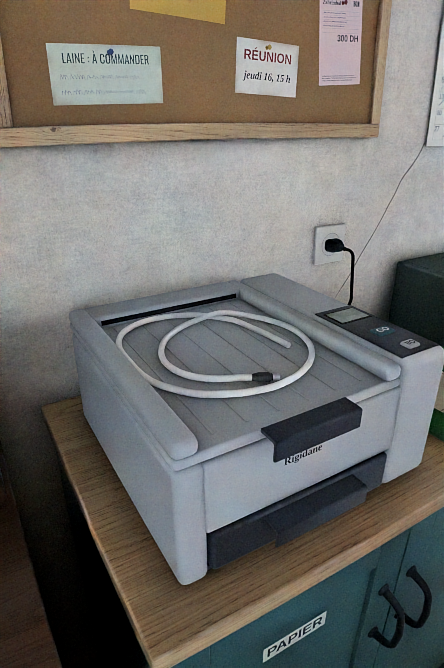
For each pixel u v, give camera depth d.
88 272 0.783
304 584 0.506
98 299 0.810
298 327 0.655
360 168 1.004
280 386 0.518
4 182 0.668
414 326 1.120
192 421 0.467
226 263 0.918
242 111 0.802
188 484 0.427
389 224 1.116
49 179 0.698
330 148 0.943
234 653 0.506
